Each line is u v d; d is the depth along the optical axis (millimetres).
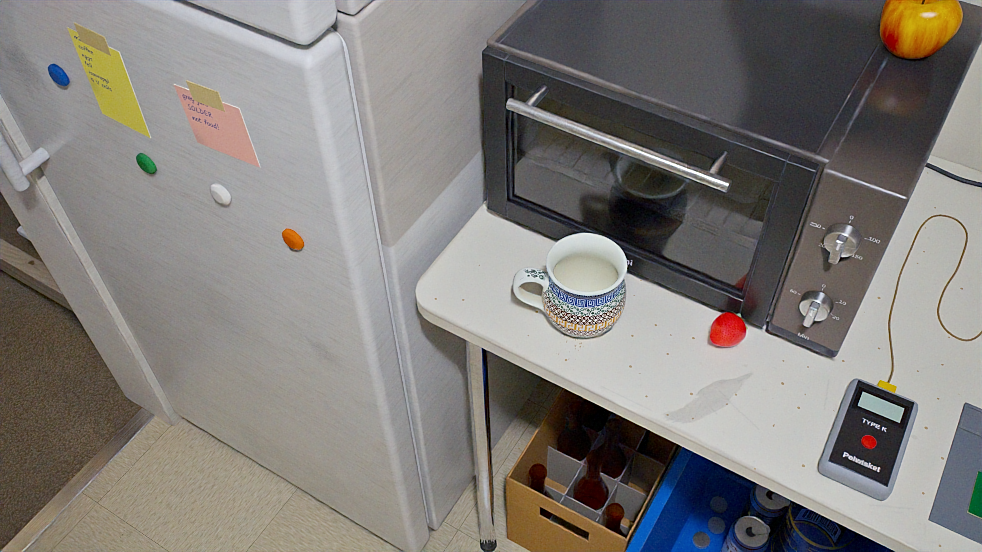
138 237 1262
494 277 1084
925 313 1036
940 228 1118
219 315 1298
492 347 1032
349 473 1463
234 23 817
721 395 973
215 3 794
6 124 1220
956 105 1162
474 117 1096
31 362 1929
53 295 1872
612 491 1580
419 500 1478
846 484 895
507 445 1776
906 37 881
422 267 1137
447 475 1552
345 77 833
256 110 876
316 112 827
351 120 870
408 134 974
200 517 1695
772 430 944
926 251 1095
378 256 1027
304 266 1047
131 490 1733
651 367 998
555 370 998
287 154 900
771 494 1621
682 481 1448
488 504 1496
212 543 1662
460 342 1354
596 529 1429
